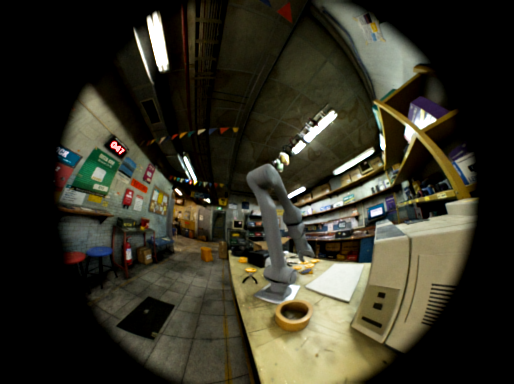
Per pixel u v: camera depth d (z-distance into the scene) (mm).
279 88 542
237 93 589
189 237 4113
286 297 177
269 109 886
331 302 87
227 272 1536
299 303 117
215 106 705
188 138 1100
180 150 1212
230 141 1453
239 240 2912
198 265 1408
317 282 230
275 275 233
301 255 402
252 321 69
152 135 533
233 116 956
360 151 1182
